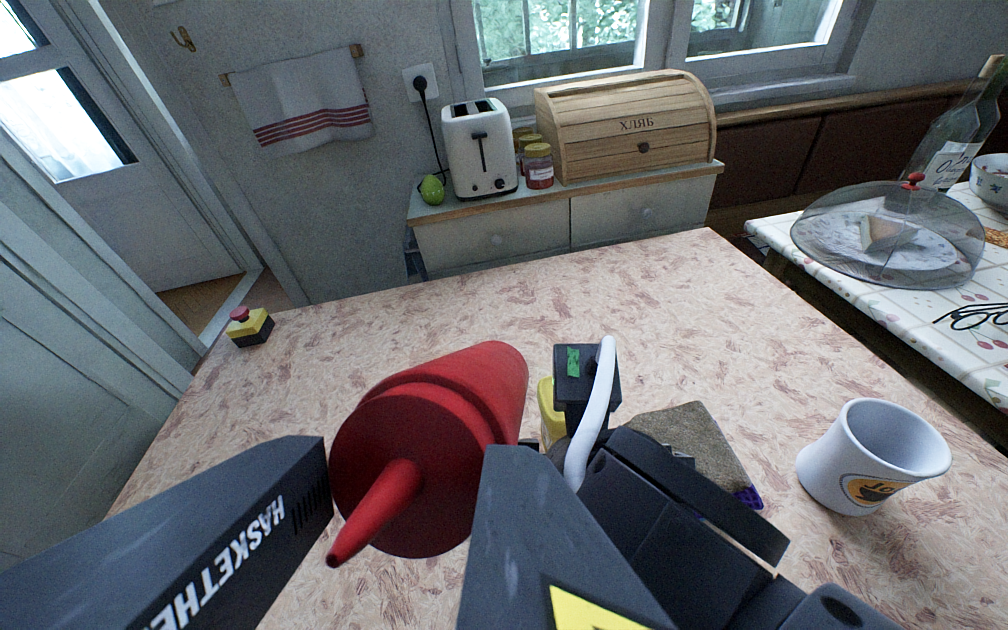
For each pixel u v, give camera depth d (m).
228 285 2.456
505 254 0.936
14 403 0.987
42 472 1.016
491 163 0.782
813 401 0.476
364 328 0.747
